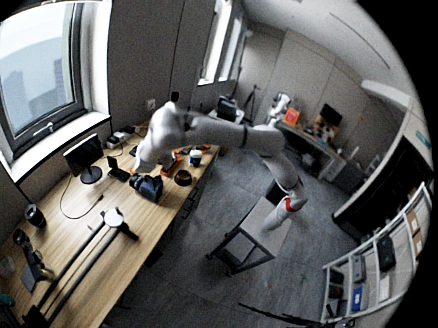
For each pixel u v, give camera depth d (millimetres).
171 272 1180
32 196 444
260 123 3463
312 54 1690
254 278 1215
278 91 2726
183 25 763
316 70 1888
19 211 374
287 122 2514
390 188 787
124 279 392
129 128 862
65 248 397
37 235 378
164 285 1087
